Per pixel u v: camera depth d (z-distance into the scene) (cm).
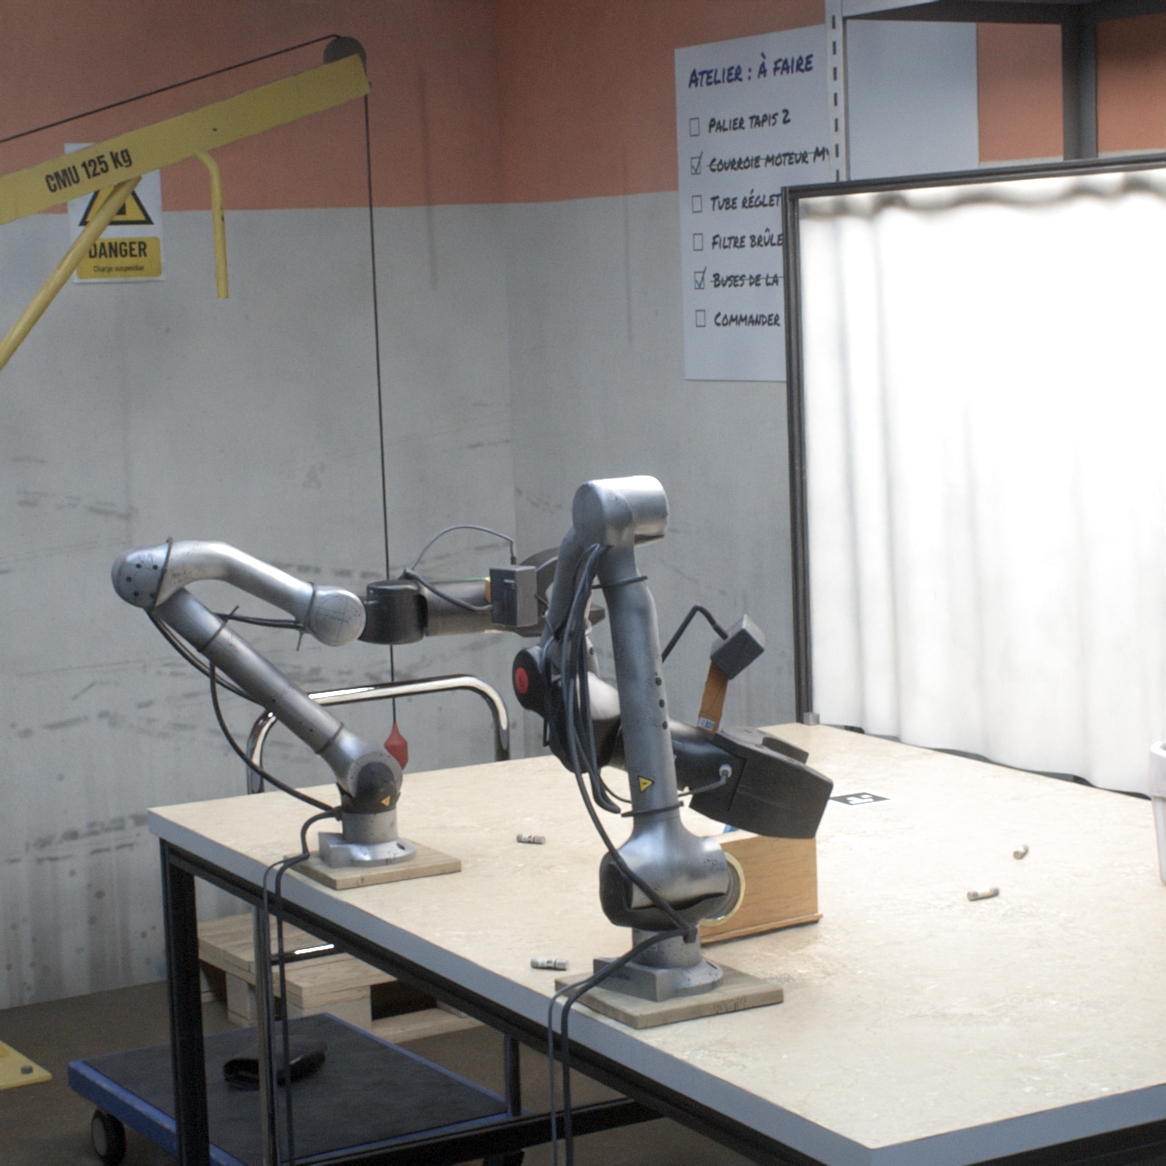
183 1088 353.9
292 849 323.7
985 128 440.6
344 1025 451.0
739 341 505.8
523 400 578.2
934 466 372.1
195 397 543.9
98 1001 535.7
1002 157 437.6
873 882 294.9
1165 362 327.5
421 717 577.7
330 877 301.5
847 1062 228.2
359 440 564.4
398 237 565.5
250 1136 393.5
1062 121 418.5
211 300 544.0
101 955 542.8
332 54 513.2
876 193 377.5
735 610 516.2
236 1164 382.0
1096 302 337.0
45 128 485.2
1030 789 343.9
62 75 523.6
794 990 251.7
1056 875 295.0
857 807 336.4
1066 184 340.7
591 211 547.4
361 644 568.6
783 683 504.7
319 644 563.3
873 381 383.6
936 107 450.1
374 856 305.9
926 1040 233.8
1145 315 328.5
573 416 561.0
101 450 534.1
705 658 526.7
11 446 524.1
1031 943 265.9
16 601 527.2
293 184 551.6
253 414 551.0
